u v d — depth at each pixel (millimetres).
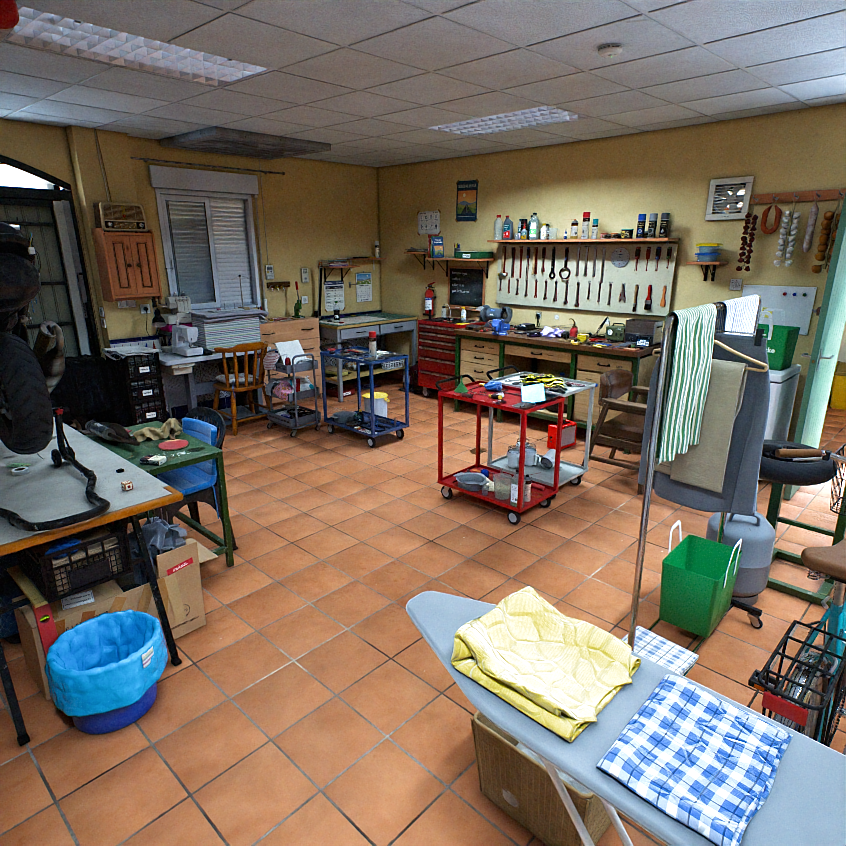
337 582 3250
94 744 2238
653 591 3171
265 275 6639
